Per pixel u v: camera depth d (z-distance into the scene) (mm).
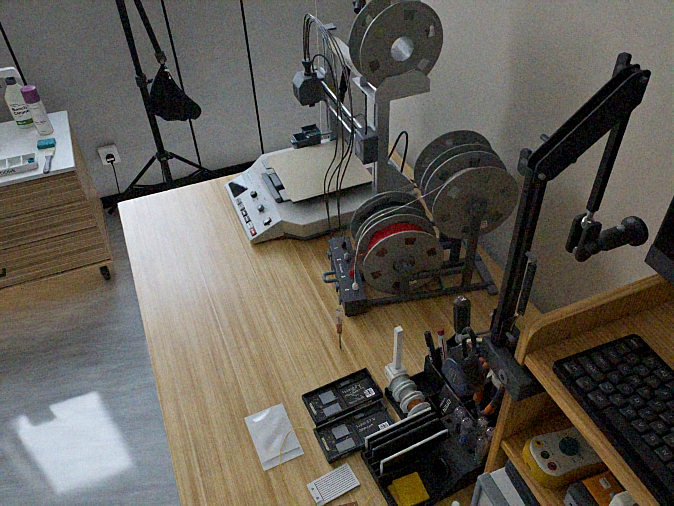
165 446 2038
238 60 2838
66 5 2424
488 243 1646
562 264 1358
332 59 1449
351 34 1290
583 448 905
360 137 1488
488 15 1359
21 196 2202
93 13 2479
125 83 2703
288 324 1439
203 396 1294
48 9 2409
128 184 3021
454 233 1379
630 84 620
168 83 2555
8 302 2572
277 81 2982
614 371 764
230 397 1290
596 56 1090
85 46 2545
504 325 816
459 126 1616
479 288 1493
